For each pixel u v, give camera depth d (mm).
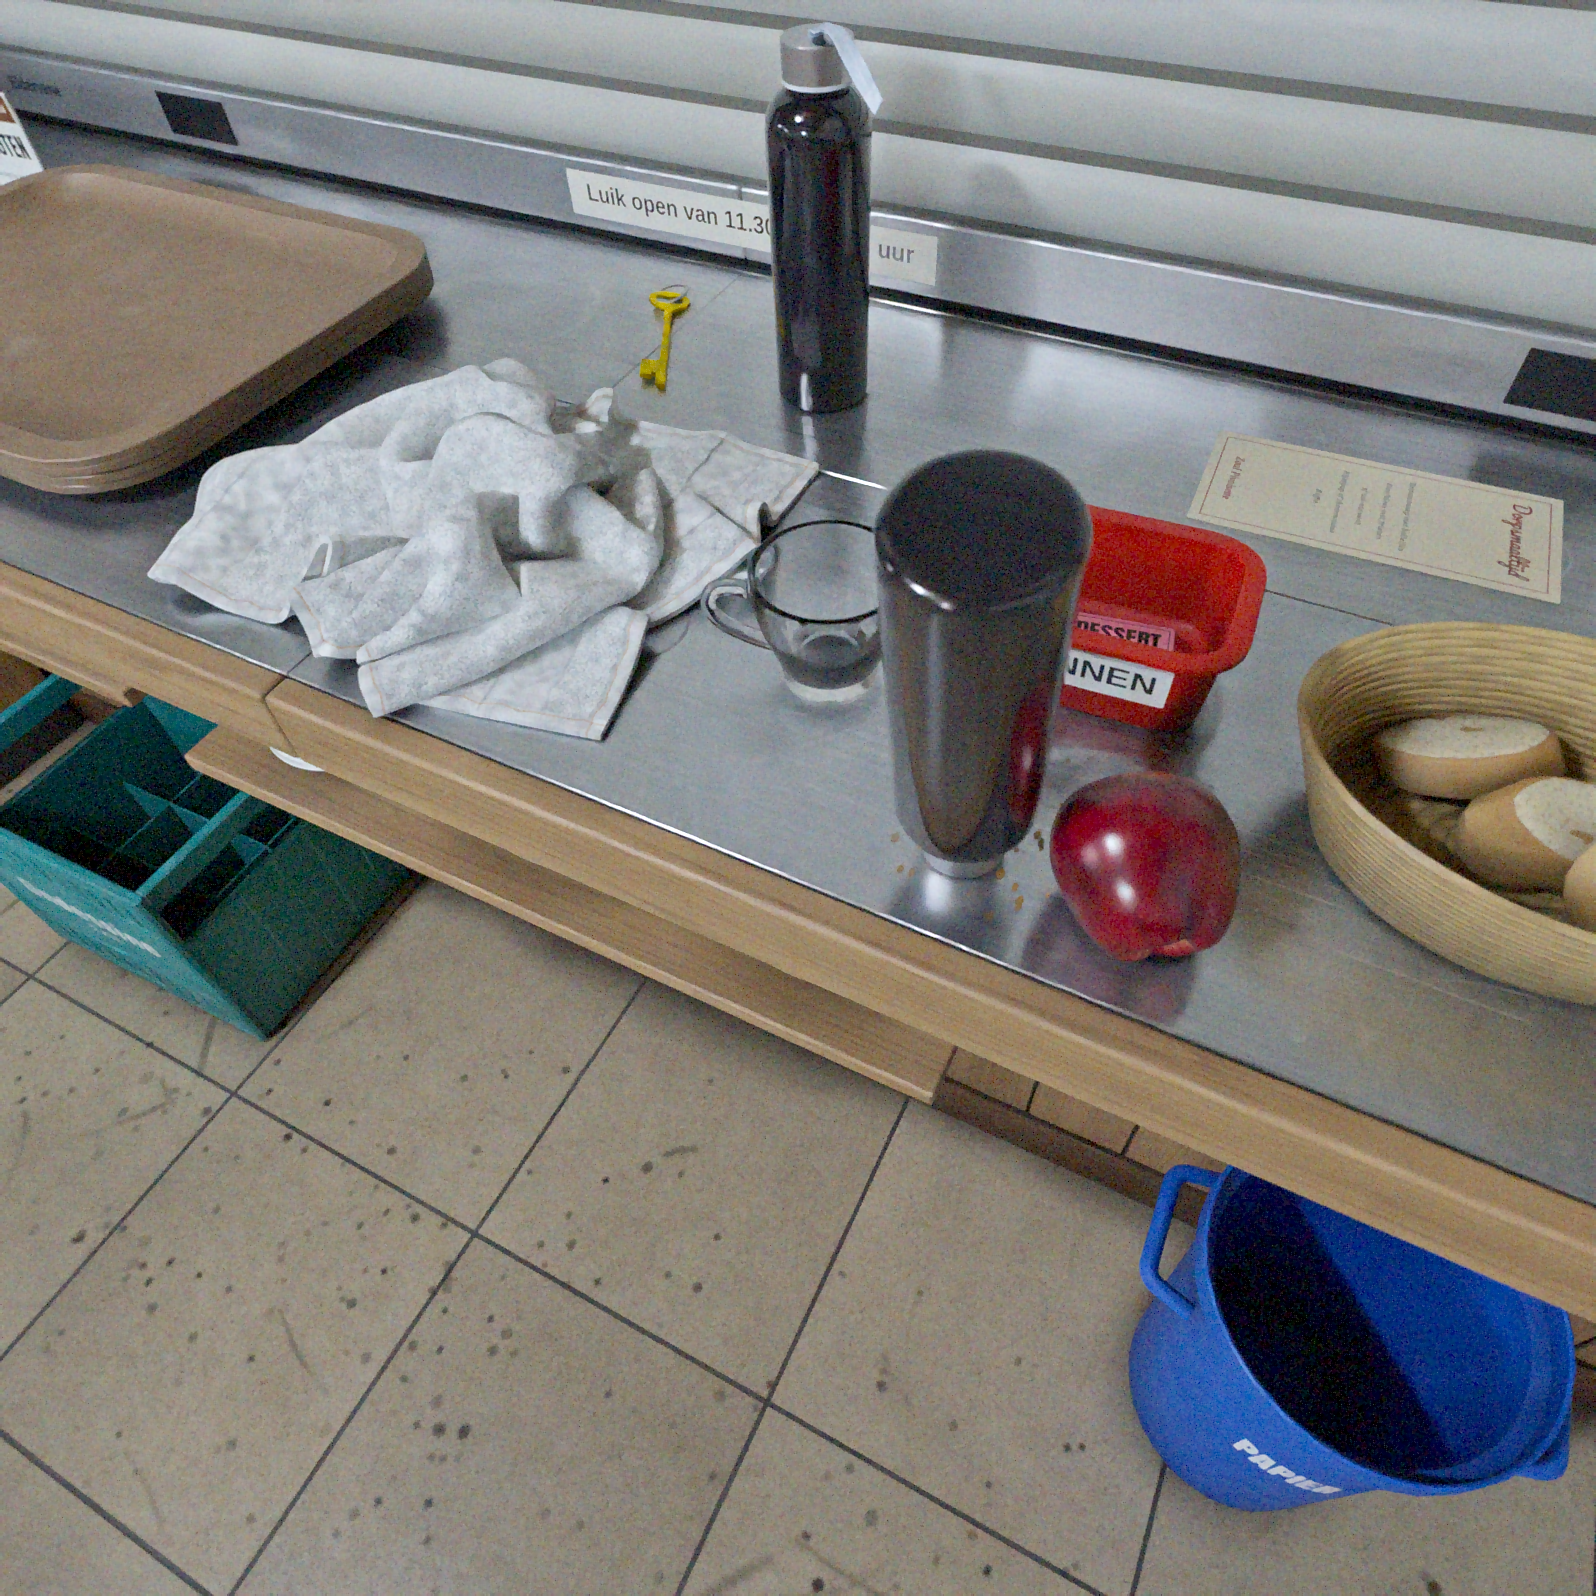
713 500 647
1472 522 648
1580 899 427
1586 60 569
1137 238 736
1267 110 650
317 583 587
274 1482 1118
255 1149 1346
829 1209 1279
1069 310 789
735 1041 1422
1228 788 523
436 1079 1400
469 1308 1221
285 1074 1410
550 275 893
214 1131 1363
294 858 1372
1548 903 471
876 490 688
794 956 508
